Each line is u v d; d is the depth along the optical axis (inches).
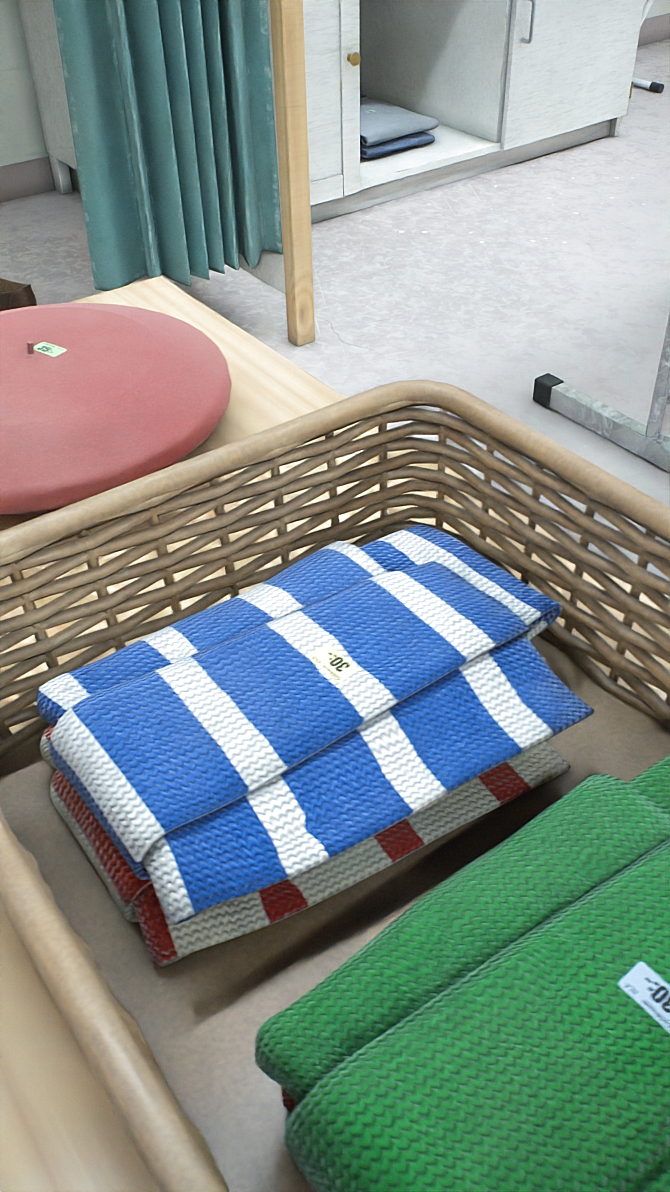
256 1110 14.88
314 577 20.53
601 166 118.81
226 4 70.73
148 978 16.44
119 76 71.66
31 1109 15.20
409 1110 12.16
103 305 30.94
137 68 71.26
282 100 75.00
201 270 79.51
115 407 25.77
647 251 100.26
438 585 20.24
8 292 92.31
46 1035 16.03
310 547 22.81
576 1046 13.08
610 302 91.96
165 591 20.82
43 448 24.73
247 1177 14.22
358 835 16.60
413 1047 12.79
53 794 18.28
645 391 79.92
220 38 70.98
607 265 98.01
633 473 71.41
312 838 16.48
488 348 85.88
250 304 93.20
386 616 19.36
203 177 76.52
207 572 21.32
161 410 26.16
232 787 16.50
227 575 21.63
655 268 97.22
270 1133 14.64
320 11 94.91
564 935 14.20
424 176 113.19
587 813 16.00
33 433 24.93
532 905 14.89
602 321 89.17
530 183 115.22
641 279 95.45
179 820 15.78
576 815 16.02
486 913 14.82
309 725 17.45
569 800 16.37
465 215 108.47
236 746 17.02
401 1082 12.40
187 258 77.45
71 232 106.84
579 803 16.21
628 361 83.63
